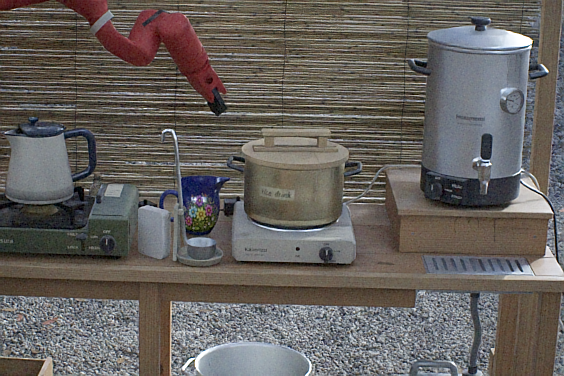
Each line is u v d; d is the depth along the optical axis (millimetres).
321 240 3120
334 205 3194
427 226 3231
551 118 3568
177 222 3112
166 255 3144
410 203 3253
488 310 4990
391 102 3541
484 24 3199
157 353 3156
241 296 3134
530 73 3207
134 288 3125
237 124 3549
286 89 3527
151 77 3513
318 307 4980
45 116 3535
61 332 4664
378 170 3587
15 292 3123
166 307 3622
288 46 3496
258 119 3546
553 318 3151
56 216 3181
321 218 3174
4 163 3564
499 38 3160
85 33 3477
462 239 3241
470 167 3194
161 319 3630
